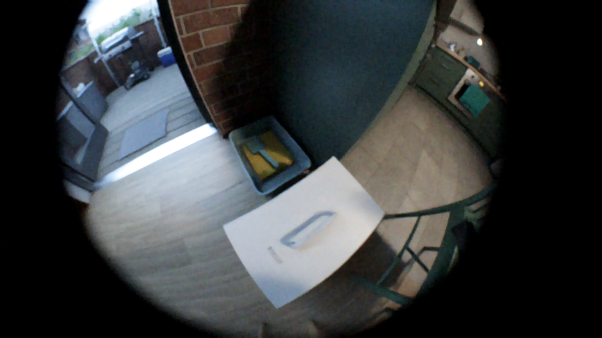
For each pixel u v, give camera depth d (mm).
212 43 437
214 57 483
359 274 303
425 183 578
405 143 839
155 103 1119
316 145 625
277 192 631
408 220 442
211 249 395
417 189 563
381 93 260
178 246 362
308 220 320
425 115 1122
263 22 489
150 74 1754
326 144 549
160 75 1651
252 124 817
